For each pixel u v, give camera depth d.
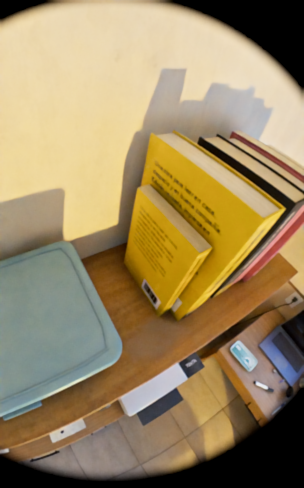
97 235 0.407
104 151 0.281
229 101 0.313
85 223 0.367
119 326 0.352
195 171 0.221
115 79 0.219
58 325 0.233
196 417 1.503
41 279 0.269
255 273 0.398
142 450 1.351
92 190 0.321
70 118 0.229
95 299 0.256
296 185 0.235
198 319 0.365
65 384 0.196
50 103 0.208
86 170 0.290
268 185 0.233
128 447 1.364
